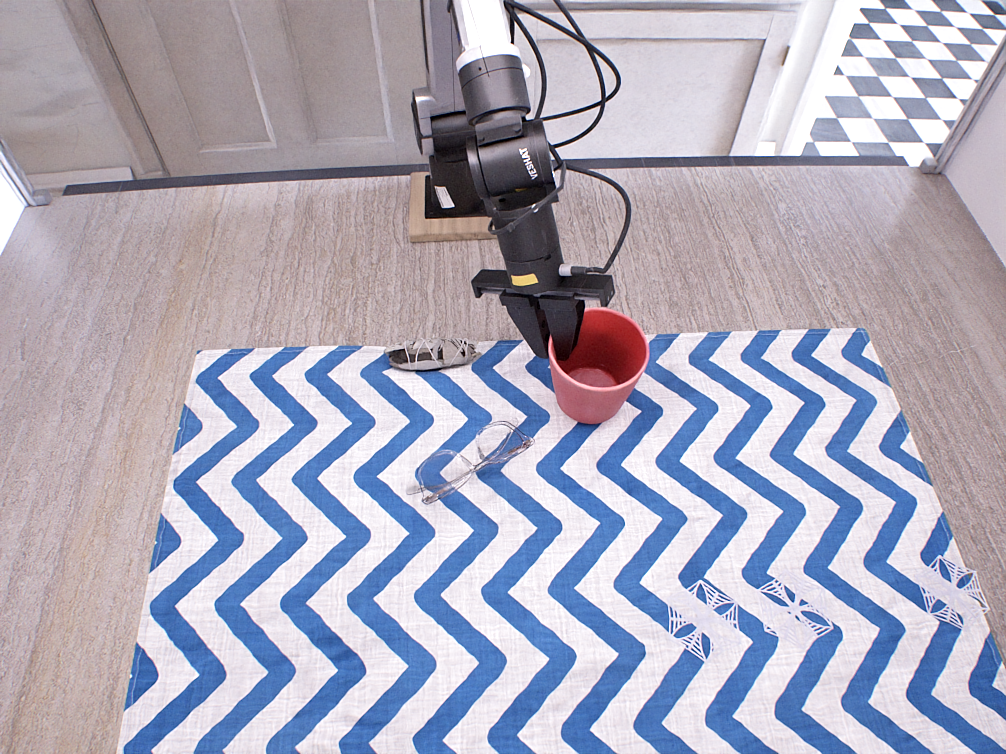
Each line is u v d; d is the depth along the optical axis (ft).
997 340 2.778
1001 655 2.046
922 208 3.249
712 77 5.235
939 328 2.812
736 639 2.091
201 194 3.275
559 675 2.034
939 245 3.101
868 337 2.777
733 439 2.501
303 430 2.517
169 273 2.974
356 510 2.338
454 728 1.948
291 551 2.252
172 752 1.894
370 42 5.857
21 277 2.968
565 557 2.246
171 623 2.109
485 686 2.015
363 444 2.485
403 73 6.085
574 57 5.047
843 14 5.709
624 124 5.564
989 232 3.116
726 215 3.194
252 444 2.482
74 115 6.147
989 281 2.974
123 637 2.083
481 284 2.337
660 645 2.083
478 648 2.079
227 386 2.627
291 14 5.593
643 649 2.077
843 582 2.191
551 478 2.411
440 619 2.129
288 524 2.307
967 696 1.976
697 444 2.489
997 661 2.033
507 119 1.919
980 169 3.142
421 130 2.708
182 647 2.067
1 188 3.058
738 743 1.919
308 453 2.463
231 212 3.198
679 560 2.239
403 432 2.515
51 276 2.969
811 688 2.003
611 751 1.912
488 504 2.354
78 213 3.208
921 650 2.060
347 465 2.436
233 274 2.969
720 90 5.334
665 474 2.420
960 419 2.553
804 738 1.923
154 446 2.478
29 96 5.934
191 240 3.092
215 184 3.331
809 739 1.921
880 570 2.212
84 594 2.158
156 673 2.020
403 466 2.435
